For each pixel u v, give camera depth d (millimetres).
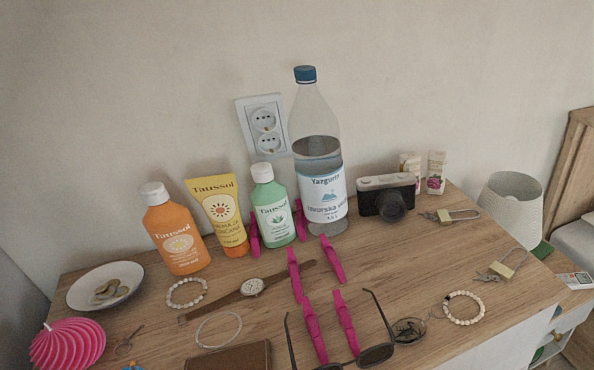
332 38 611
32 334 549
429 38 699
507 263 663
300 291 575
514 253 685
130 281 587
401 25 657
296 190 747
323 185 625
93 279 578
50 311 543
